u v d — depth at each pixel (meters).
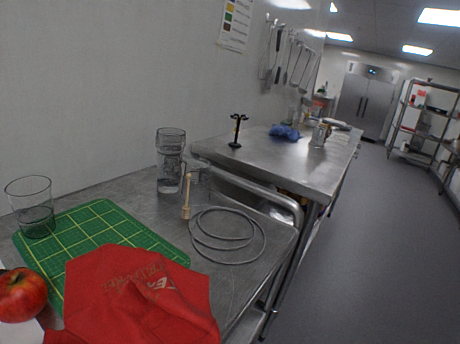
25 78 0.403
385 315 1.271
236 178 0.634
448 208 2.908
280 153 0.979
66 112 0.501
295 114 1.521
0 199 0.428
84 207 0.496
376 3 2.729
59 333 0.247
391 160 4.804
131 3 0.532
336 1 3.050
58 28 0.420
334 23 4.261
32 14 0.374
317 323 1.200
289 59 1.490
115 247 0.380
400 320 1.241
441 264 1.770
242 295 0.366
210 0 0.750
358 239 2.002
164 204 0.571
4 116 0.393
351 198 2.762
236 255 0.452
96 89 0.546
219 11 0.808
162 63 0.692
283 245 0.498
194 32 0.750
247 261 0.436
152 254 0.383
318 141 1.114
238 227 0.535
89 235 0.422
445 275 1.645
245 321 0.655
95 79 0.534
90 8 0.457
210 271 0.404
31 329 0.248
